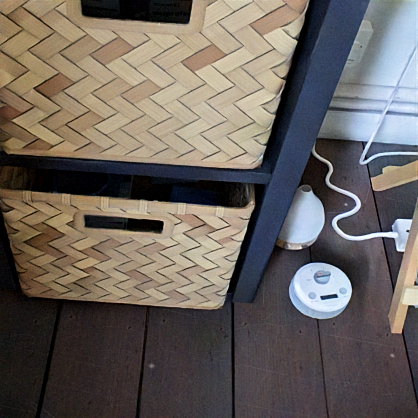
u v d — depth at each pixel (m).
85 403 0.949
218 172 0.799
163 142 0.761
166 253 0.897
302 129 0.725
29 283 0.985
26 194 0.791
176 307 1.075
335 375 1.017
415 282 1.156
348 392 0.999
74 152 0.777
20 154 0.782
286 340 1.052
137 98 0.700
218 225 0.834
